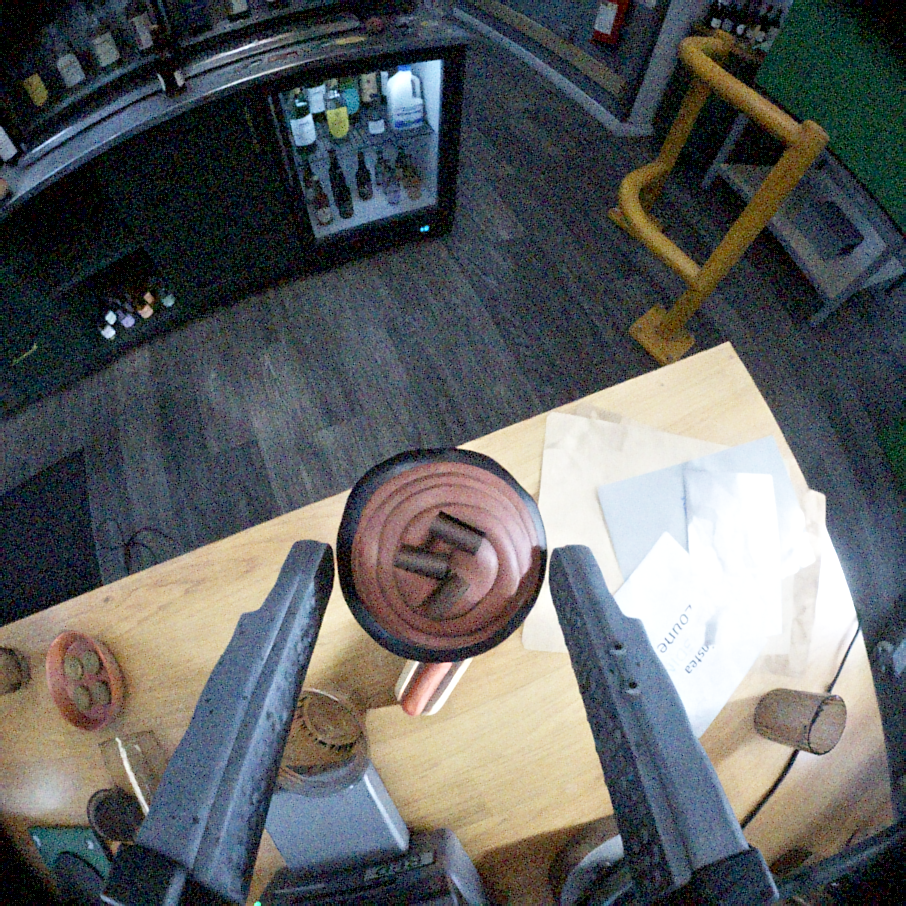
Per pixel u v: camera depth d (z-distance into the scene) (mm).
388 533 110
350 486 1400
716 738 364
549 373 1570
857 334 1822
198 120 838
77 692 323
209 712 64
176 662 364
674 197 1998
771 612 408
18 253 863
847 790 325
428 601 103
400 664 384
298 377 1514
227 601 390
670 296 1741
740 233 1036
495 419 1501
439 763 354
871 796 316
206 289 1430
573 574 112
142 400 1454
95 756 311
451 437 1472
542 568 130
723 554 427
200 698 66
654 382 495
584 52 1947
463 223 1796
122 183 870
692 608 406
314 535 418
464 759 356
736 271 1847
